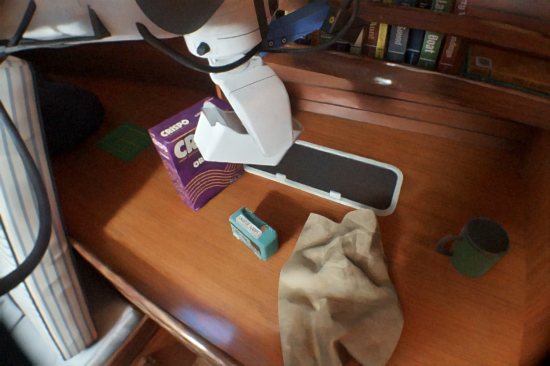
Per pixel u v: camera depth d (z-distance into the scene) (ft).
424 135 2.698
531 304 1.433
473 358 1.333
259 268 1.801
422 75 1.611
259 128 0.914
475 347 1.373
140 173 2.481
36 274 1.578
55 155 2.721
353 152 2.565
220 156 1.208
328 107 2.966
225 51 0.890
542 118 1.397
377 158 2.494
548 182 1.751
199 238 1.979
